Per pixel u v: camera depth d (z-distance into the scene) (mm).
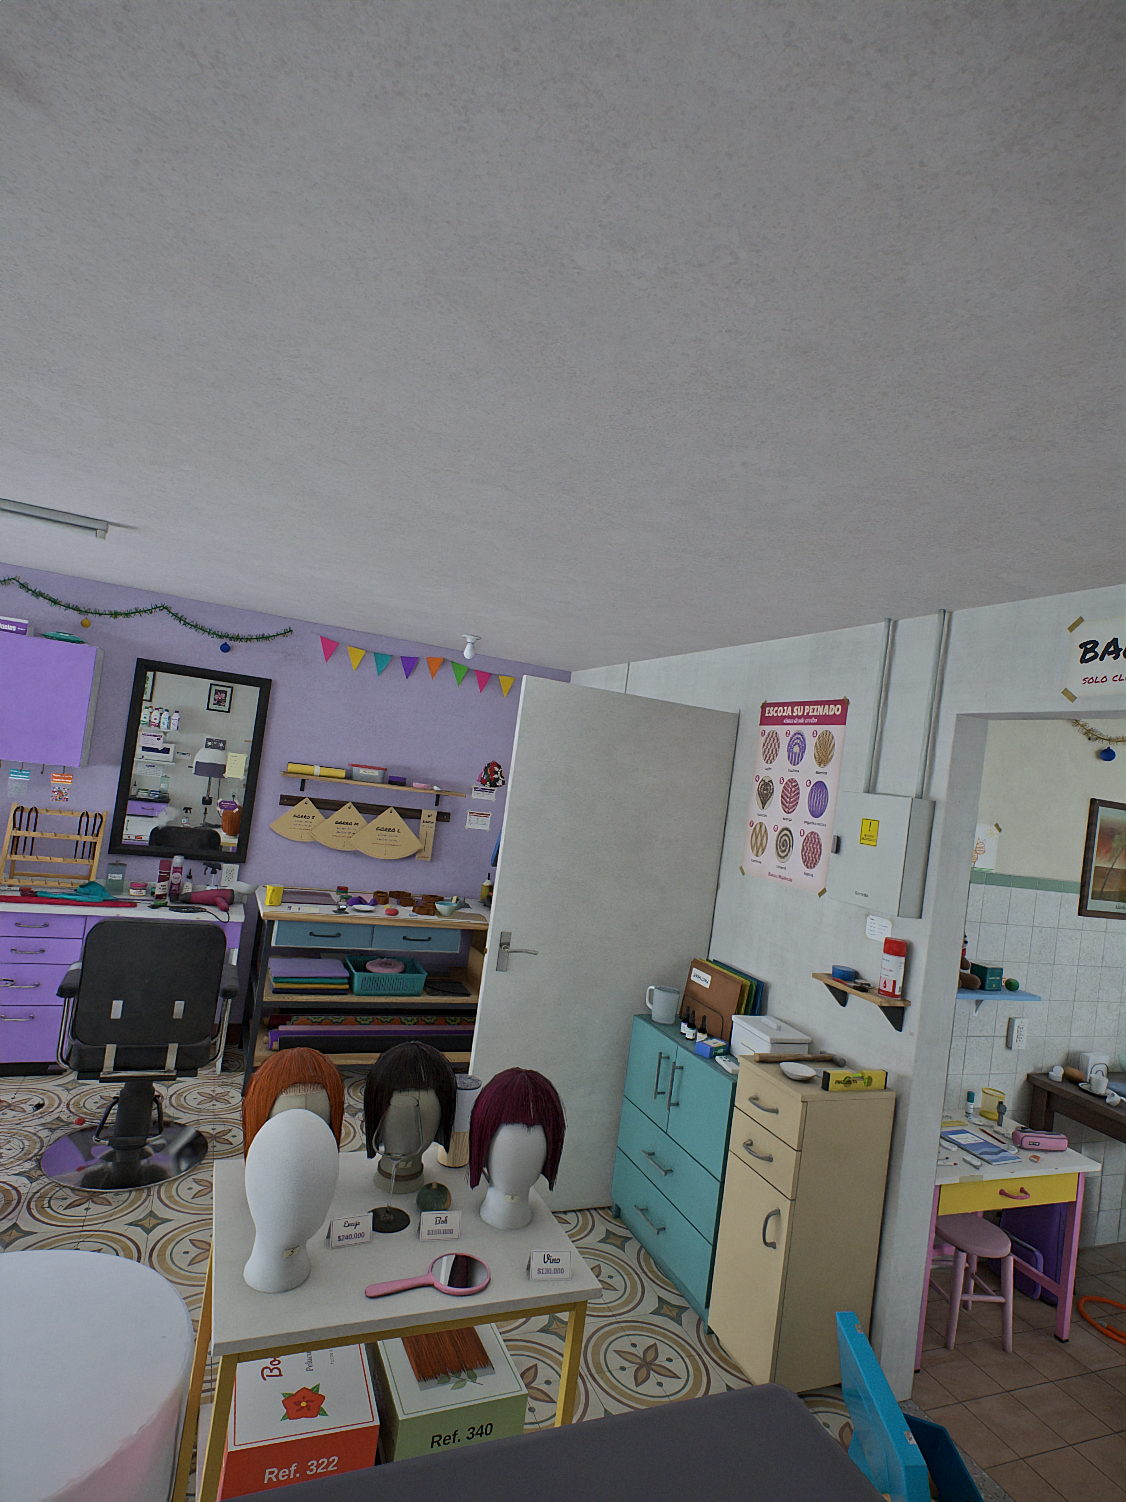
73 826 4175
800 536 2020
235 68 836
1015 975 3330
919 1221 2470
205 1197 3014
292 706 4570
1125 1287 3277
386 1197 1759
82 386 1700
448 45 774
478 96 827
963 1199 2652
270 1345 1319
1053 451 1411
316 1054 1731
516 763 3087
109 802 4234
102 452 2110
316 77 832
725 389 1343
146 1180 3047
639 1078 3156
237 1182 1743
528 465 1791
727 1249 2541
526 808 3108
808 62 742
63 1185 2965
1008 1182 2731
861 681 2850
